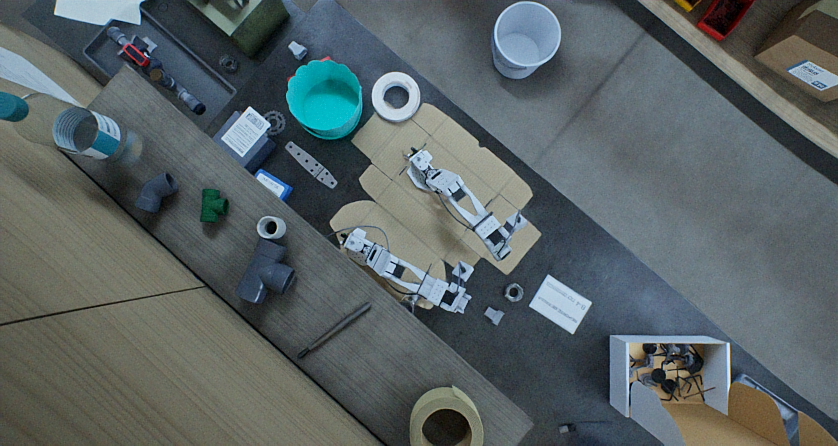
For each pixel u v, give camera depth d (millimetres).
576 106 2206
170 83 1353
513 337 1301
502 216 1319
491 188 1325
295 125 1339
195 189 775
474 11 2235
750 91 1994
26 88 941
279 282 720
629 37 2227
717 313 2144
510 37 2222
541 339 1301
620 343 1229
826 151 1990
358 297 763
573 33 2228
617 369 1244
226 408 520
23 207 558
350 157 1333
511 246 1314
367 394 753
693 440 1033
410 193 1324
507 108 2206
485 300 1307
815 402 2120
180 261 775
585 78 2214
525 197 1322
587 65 2218
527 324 1303
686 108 2205
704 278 2155
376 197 1323
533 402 1290
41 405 352
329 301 763
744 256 2161
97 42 1464
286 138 1337
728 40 2004
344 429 695
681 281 2154
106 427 374
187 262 767
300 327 760
